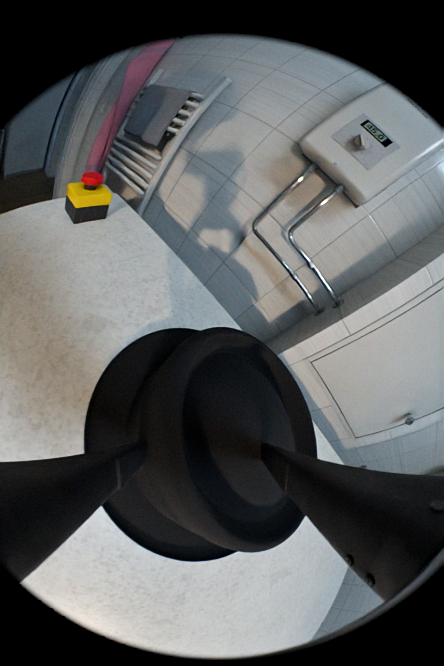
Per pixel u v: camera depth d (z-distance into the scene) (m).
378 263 0.367
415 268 0.217
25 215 0.129
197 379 0.140
